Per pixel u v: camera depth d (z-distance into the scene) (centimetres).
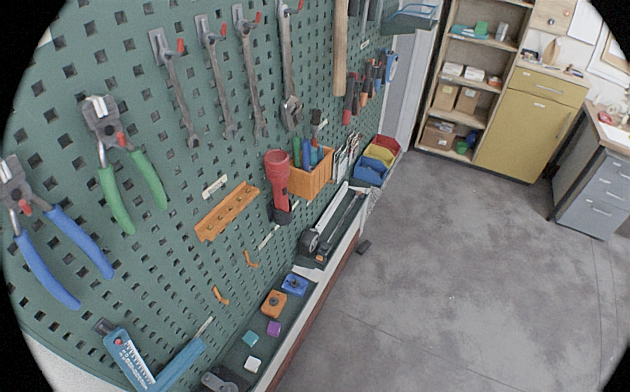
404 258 174.1
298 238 80.8
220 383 53.1
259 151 48.8
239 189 46.8
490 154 219.9
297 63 49.7
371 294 157.1
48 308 23.8
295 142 55.3
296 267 95.0
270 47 41.6
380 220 195.1
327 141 75.8
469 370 129.3
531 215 202.1
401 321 146.7
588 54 168.8
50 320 24.2
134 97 26.0
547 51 169.1
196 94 35.4
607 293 156.0
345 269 167.7
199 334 50.9
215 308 53.2
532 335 140.4
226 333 60.7
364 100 81.3
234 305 59.8
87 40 20.0
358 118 92.4
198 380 55.9
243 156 45.3
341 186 98.6
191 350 45.6
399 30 79.6
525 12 173.1
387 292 158.1
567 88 165.2
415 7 160.2
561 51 177.6
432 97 228.3
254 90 40.1
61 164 21.8
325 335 140.9
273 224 63.4
